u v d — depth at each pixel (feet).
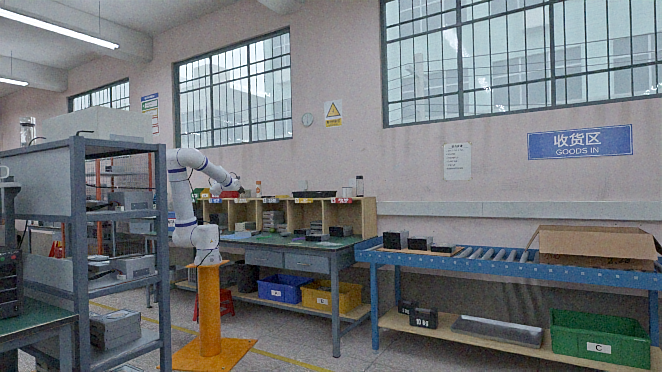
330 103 11.603
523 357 8.407
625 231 7.323
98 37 13.193
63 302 5.145
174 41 15.714
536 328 8.119
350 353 8.837
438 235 9.871
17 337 4.078
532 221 8.691
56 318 4.447
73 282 4.824
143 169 17.061
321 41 11.758
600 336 6.716
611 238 6.555
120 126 5.481
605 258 6.665
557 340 7.034
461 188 9.538
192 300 13.383
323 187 11.798
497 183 9.082
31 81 19.377
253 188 13.411
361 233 10.842
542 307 8.594
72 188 4.801
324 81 11.720
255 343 9.545
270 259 9.603
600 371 7.703
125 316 5.759
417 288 10.182
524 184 8.769
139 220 13.673
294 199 11.063
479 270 7.486
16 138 24.882
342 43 11.351
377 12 10.716
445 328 8.449
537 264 6.937
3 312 4.421
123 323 5.664
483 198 9.258
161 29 15.883
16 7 12.333
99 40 13.189
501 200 9.039
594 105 8.027
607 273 6.375
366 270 11.010
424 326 8.505
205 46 14.677
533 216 8.547
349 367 8.158
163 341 5.809
